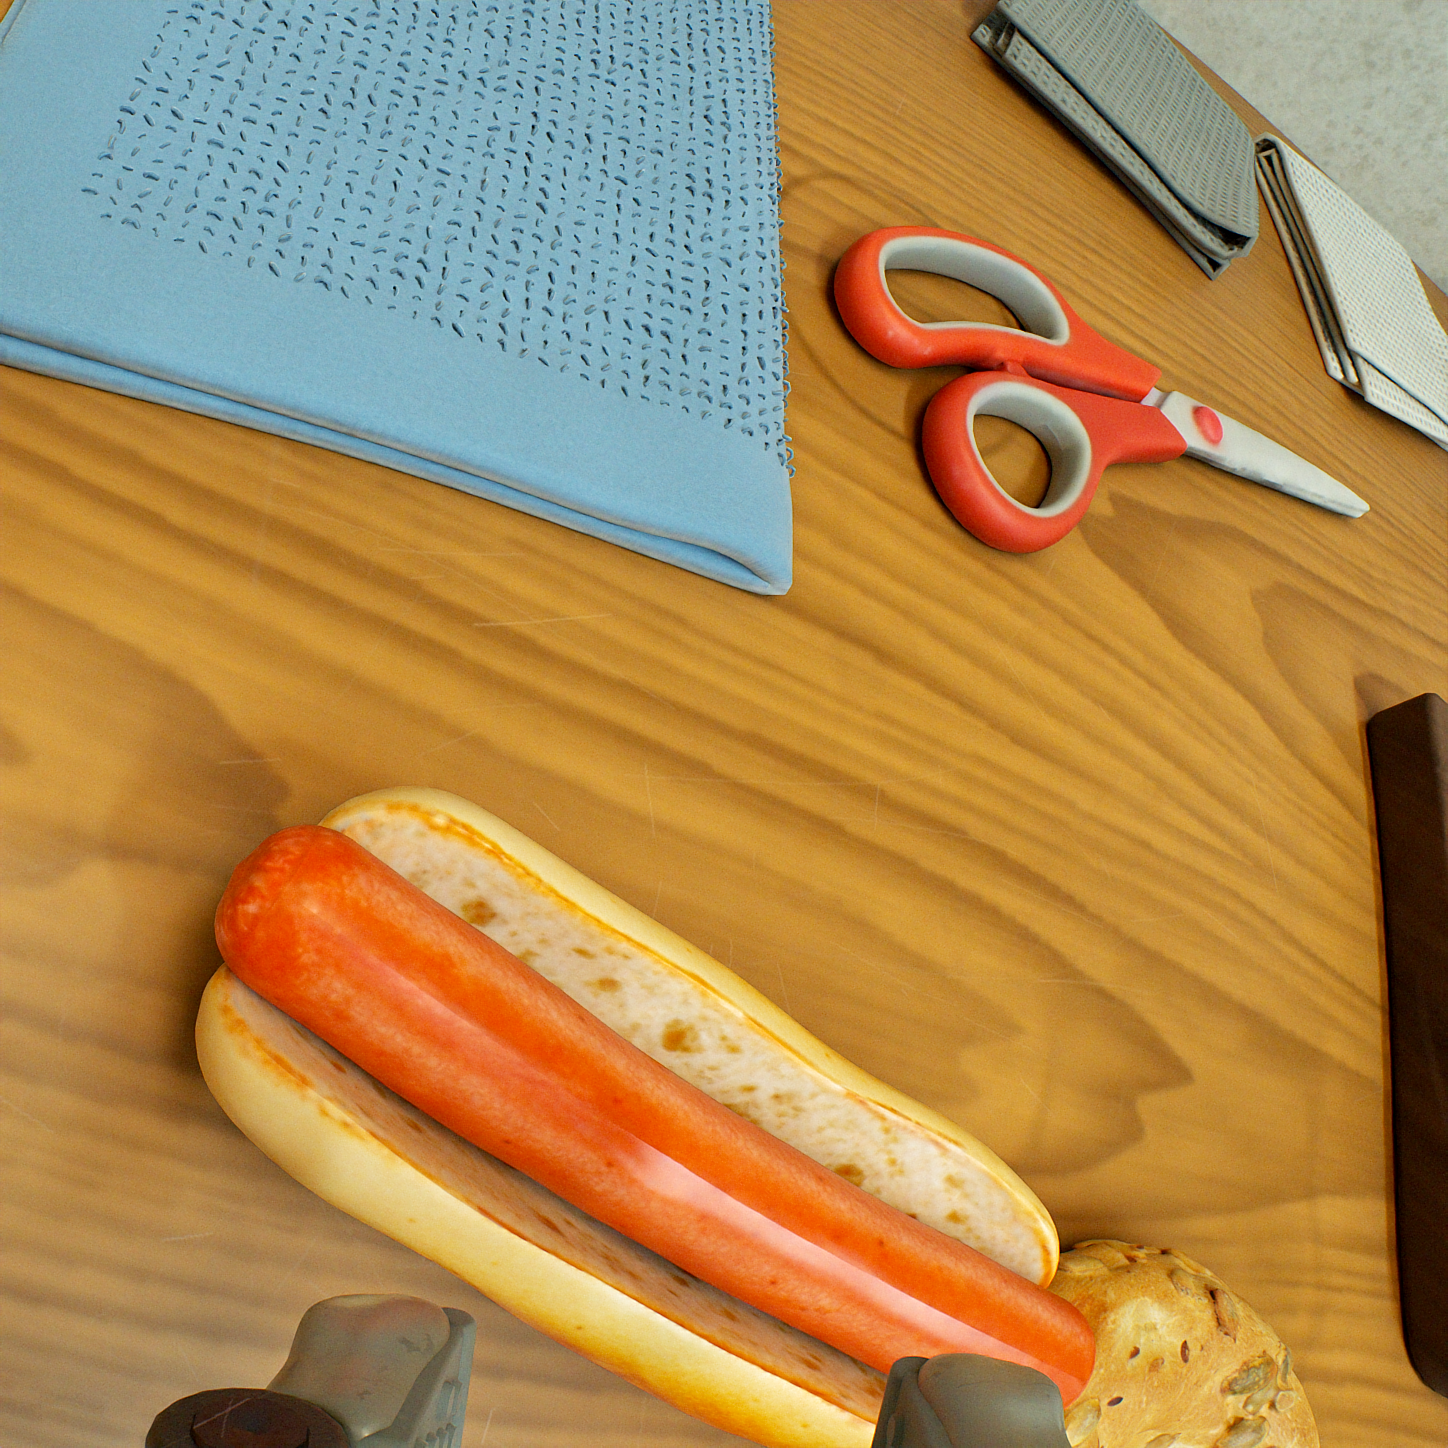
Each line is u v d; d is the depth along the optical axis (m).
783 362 0.220
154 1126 0.136
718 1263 0.122
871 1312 0.120
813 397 0.226
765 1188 0.122
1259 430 0.298
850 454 0.224
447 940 0.120
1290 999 0.216
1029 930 0.195
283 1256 0.134
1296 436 0.307
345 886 0.117
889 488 0.224
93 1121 0.133
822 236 0.249
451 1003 0.116
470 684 0.175
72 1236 0.127
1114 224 0.308
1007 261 0.254
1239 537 0.271
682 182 0.222
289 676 0.165
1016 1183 0.135
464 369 0.183
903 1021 0.179
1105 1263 0.152
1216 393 0.294
